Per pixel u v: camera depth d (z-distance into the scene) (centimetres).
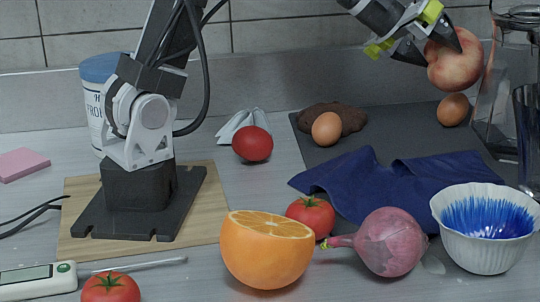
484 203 83.6
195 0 86.0
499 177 97.5
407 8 103.2
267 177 102.4
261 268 73.8
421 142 109.3
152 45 88.1
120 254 85.7
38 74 117.4
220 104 122.2
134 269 83.6
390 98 124.3
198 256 85.4
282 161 106.7
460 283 78.2
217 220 90.3
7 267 85.0
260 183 100.9
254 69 120.2
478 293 76.4
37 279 79.0
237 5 118.0
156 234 86.2
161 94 87.2
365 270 81.3
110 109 87.5
